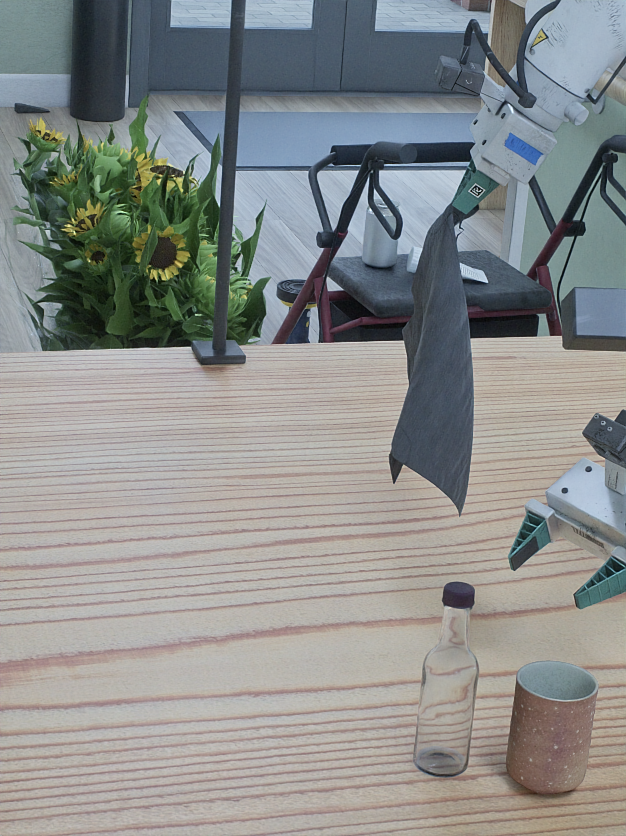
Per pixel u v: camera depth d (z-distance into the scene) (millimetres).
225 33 7626
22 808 1577
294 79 7773
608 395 2561
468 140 7217
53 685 1763
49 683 1766
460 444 2028
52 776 1624
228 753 1678
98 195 3007
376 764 1678
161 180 3247
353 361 2612
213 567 2009
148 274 2906
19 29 7148
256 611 1925
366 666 1838
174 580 1975
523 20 6159
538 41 1900
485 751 1711
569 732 1618
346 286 3722
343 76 7823
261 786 1633
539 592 2009
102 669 1797
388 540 2099
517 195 4579
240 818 1587
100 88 7060
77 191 3022
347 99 7752
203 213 3243
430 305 1996
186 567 2004
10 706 1724
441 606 1964
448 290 1985
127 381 2483
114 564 1999
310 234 5961
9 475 2186
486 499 2219
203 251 3138
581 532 1721
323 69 7790
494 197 6362
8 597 1915
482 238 6056
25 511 2101
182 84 7656
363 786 1644
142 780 1629
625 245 4029
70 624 1873
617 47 1890
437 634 1907
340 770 1665
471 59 7944
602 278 4143
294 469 2260
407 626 1919
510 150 1900
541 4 4400
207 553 2038
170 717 1726
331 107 7599
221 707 1749
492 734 1739
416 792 1642
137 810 1587
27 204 6046
